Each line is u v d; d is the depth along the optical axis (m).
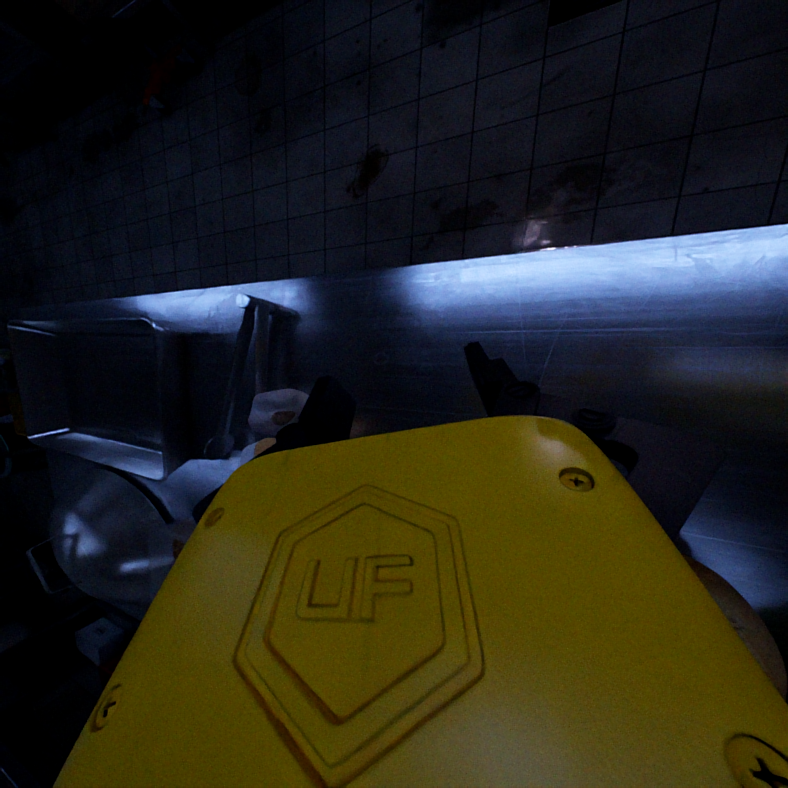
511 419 0.063
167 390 0.335
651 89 0.747
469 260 0.222
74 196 1.719
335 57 1.030
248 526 0.060
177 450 0.359
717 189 0.731
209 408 0.360
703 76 0.710
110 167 1.561
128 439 0.437
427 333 0.243
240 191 1.272
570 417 0.079
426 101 0.944
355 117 1.037
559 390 0.214
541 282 0.207
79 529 0.424
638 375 0.195
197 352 0.352
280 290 0.292
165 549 0.425
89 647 1.901
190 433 0.381
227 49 1.185
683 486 0.058
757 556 0.187
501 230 0.923
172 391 0.342
